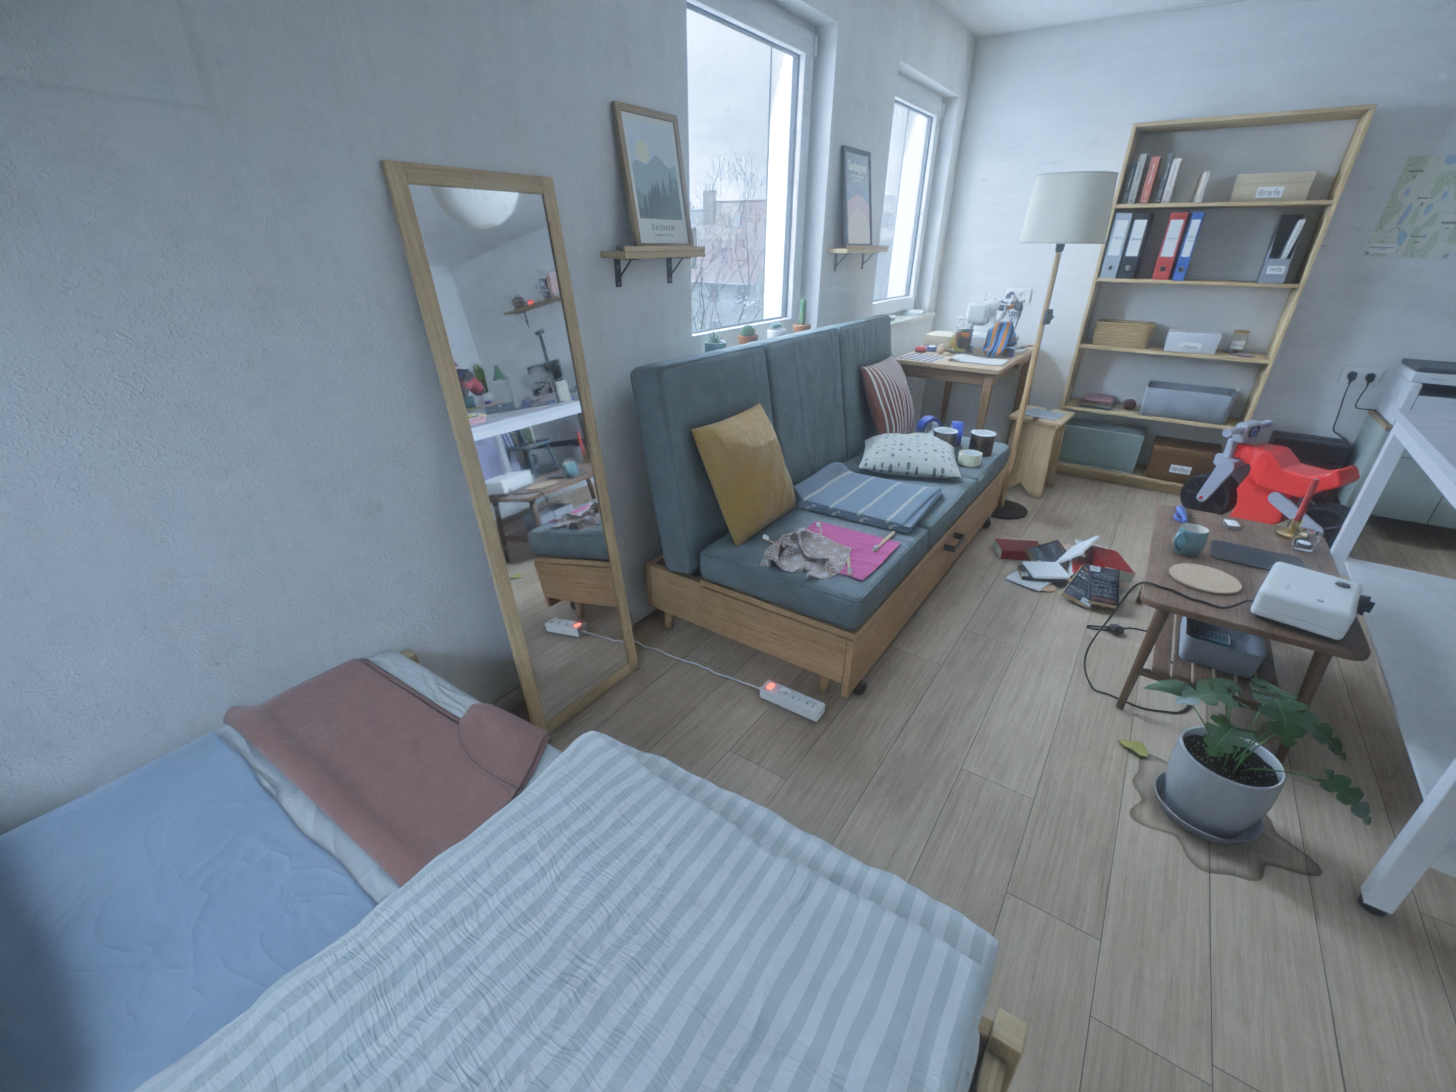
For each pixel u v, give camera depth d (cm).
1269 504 308.2
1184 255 324.8
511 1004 65.2
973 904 139.7
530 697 177.6
